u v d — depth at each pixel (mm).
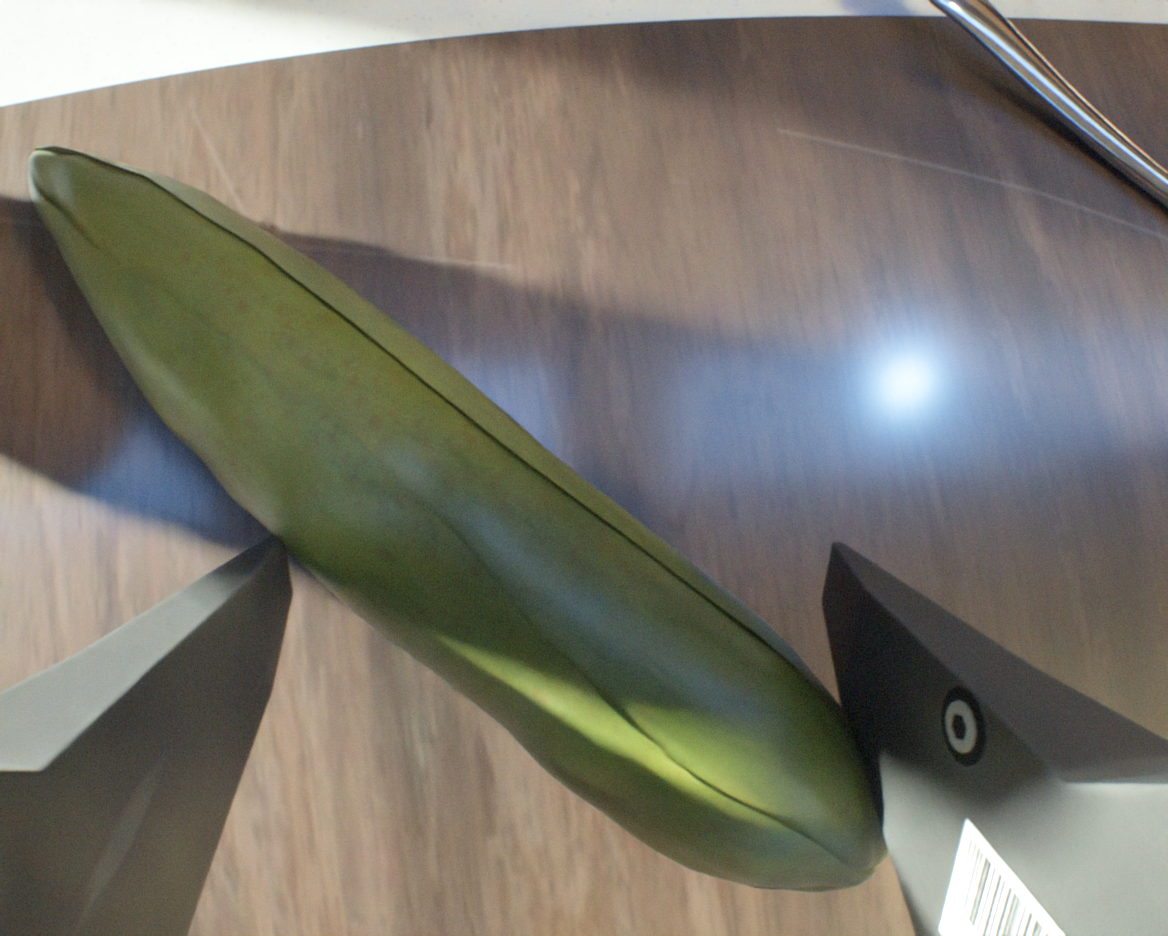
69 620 141
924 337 160
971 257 164
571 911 136
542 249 159
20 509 144
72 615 141
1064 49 177
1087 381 161
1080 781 72
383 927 134
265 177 160
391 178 161
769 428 155
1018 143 171
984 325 162
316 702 141
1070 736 78
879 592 109
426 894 135
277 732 139
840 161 167
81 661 87
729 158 166
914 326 161
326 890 135
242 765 108
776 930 137
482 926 135
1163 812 60
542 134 165
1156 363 162
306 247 157
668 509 151
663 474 152
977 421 157
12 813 65
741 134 167
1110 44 179
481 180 162
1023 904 76
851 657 115
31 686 81
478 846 138
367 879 135
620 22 176
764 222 163
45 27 169
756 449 154
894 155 168
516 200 161
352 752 140
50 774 70
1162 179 165
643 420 154
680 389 155
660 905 137
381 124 163
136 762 84
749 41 172
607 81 168
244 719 109
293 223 158
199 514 146
